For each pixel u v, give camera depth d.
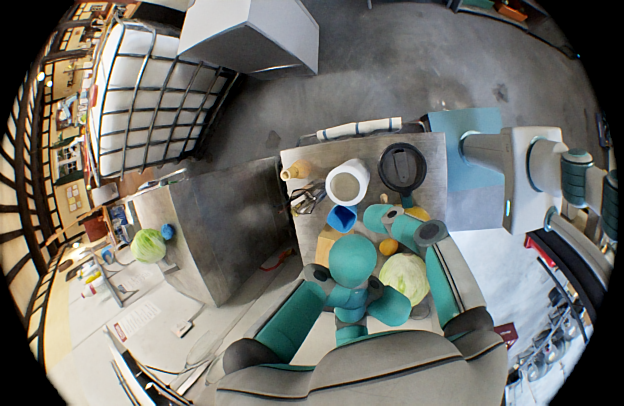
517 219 0.334
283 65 1.023
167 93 0.943
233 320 0.646
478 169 0.791
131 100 0.727
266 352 0.055
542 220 0.282
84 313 0.492
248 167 0.919
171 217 0.569
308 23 0.881
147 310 0.667
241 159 1.704
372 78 1.095
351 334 0.107
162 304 0.732
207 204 0.681
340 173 0.309
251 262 0.903
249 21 0.478
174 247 0.636
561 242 0.384
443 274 0.071
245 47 0.714
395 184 0.327
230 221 0.794
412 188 0.307
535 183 0.263
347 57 1.093
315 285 0.096
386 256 0.544
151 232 0.575
